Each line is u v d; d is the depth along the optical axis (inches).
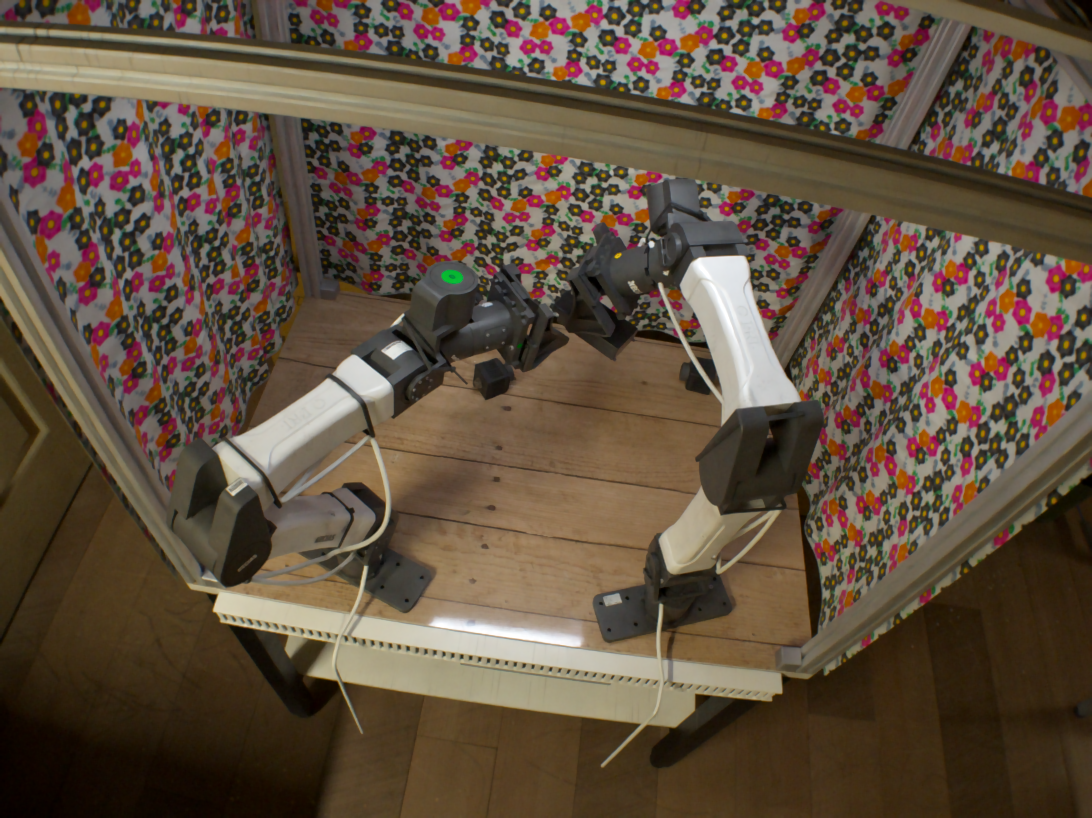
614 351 38.47
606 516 44.50
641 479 46.44
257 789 59.39
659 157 15.34
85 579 68.09
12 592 64.01
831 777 66.16
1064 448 21.90
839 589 40.68
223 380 40.97
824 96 38.39
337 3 36.37
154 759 59.43
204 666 65.06
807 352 51.21
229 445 26.34
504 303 34.24
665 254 31.95
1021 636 77.56
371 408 29.51
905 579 30.32
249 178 40.22
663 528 44.49
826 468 44.97
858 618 33.84
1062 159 26.21
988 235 15.86
